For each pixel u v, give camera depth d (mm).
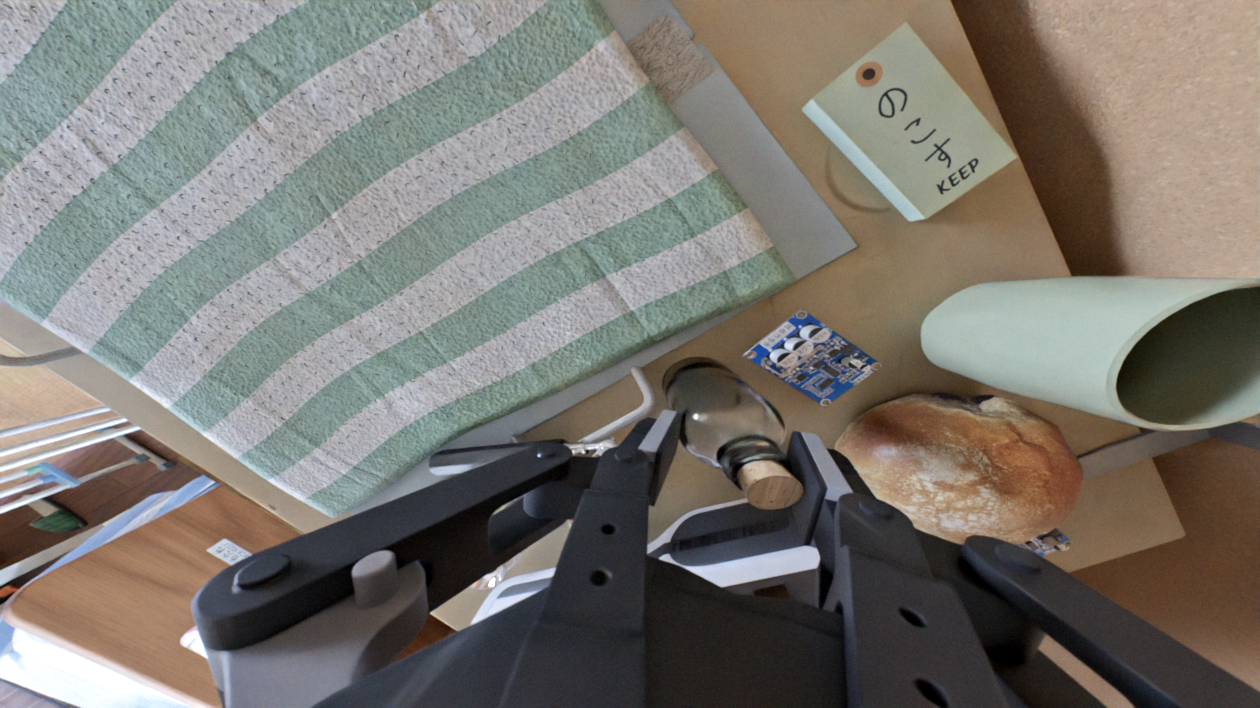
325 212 149
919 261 163
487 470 72
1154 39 118
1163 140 133
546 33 127
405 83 133
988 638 53
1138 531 219
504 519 78
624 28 130
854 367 166
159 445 1130
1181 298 93
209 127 138
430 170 143
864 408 190
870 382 184
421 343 169
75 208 149
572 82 132
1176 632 360
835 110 135
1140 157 141
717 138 142
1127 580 365
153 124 138
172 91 134
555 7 124
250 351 171
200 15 126
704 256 153
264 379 176
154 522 724
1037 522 137
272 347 170
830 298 169
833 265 164
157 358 171
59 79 133
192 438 198
